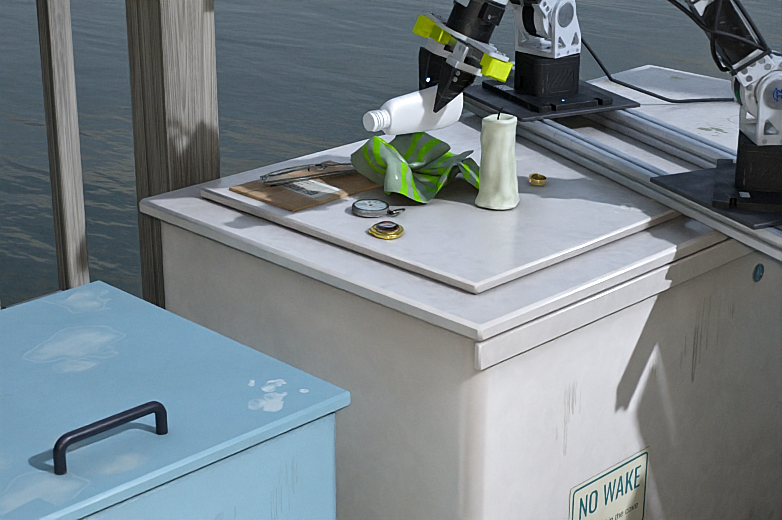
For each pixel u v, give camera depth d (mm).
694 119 2311
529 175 2001
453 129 2253
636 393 1853
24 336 1760
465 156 2012
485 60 1707
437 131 2242
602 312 1734
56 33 1896
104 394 1614
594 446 1816
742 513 2133
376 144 1940
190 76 2029
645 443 1898
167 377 1655
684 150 2107
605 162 2022
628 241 1831
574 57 2254
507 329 1614
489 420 1654
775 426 2139
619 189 1979
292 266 1781
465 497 1685
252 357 1706
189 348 1729
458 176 2031
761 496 2162
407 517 1762
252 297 1872
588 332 1746
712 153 2043
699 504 2038
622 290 1752
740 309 1984
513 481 1713
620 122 2240
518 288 1684
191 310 1975
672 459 1956
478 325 1586
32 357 1704
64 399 1602
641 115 2213
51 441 1512
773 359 2084
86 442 1510
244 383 1641
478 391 1638
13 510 1383
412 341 1680
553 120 2303
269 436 1550
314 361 1815
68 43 1913
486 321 1594
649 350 1850
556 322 1675
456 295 1663
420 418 1702
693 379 1943
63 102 1929
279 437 1570
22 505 1392
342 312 1755
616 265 1753
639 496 1918
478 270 1697
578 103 2223
